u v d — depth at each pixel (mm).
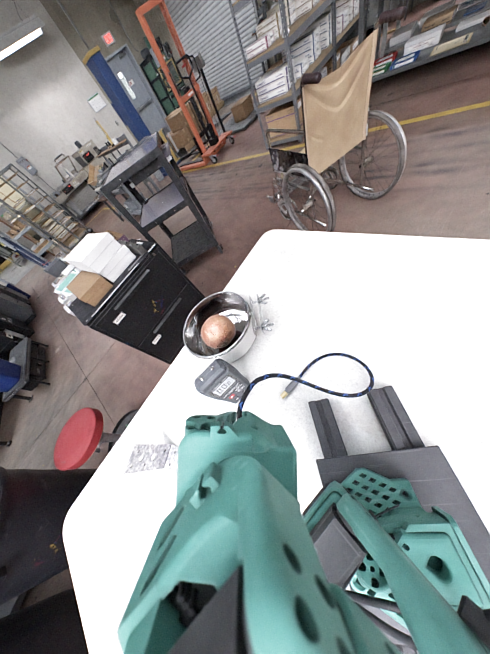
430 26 2440
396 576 108
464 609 99
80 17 5180
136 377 1855
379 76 2426
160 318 1503
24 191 5383
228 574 60
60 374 2417
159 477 365
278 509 58
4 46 3915
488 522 204
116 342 2267
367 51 1087
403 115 2167
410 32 2558
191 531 68
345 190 1950
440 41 2234
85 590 323
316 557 53
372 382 281
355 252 432
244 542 50
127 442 431
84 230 4931
